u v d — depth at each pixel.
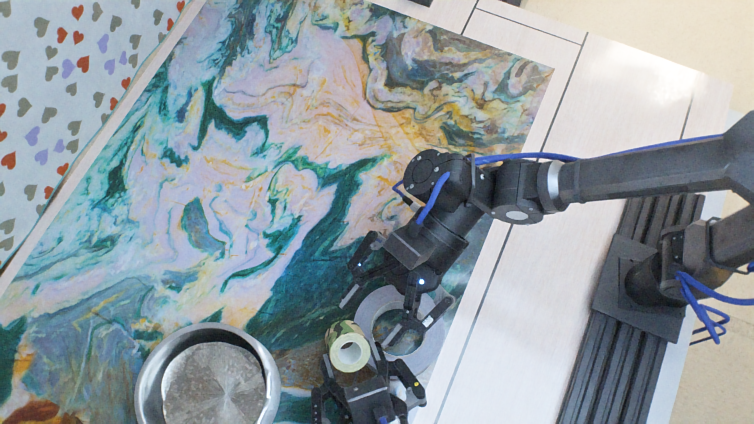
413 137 0.985
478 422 0.822
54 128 0.888
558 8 2.173
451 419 0.823
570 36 1.064
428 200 0.649
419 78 1.028
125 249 0.909
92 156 0.968
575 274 0.901
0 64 0.747
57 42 0.819
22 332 0.861
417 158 0.663
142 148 0.973
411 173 0.661
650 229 0.897
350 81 1.025
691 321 0.879
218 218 0.929
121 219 0.927
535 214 0.624
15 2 0.726
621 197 0.569
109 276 0.893
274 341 0.859
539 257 0.911
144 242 0.913
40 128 0.861
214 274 0.896
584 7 2.176
